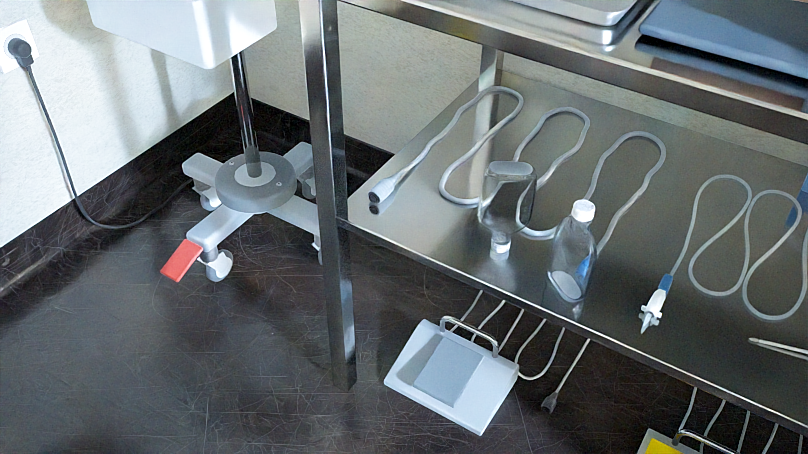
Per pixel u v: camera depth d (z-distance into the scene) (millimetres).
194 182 1806
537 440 1415
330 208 1168
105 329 1603
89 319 1623
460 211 1223
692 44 761
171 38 1230
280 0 1806
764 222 1210
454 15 830
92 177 1782
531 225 1200
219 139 2105
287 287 1697
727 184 1281
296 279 1715
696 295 1092
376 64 1756
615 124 1409
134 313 1636
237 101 1536
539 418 1450
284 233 1828
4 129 1538
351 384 1490
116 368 1528
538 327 1611
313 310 1647
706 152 1347
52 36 1552
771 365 1001
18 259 1684
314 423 1438
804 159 1334
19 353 1554
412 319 1631
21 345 1570
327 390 1493
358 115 1888
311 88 1034
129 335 1591
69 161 1707
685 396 1491
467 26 829
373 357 1554
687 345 1024
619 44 779
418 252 1153
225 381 1507
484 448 1401
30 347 1566
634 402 1479
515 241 1172
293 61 1904
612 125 1407
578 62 780
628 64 752
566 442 1412
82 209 1733
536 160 1326
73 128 1683
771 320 1059
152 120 1878
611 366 1543
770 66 732
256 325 1614
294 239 1813
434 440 1413
